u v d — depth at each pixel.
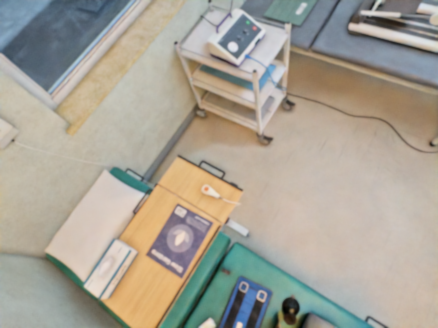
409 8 1.615
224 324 1.218
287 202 2.054
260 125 2.025
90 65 1.606
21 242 1.557
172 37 1.829
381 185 1.975
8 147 1.262
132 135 1.934
